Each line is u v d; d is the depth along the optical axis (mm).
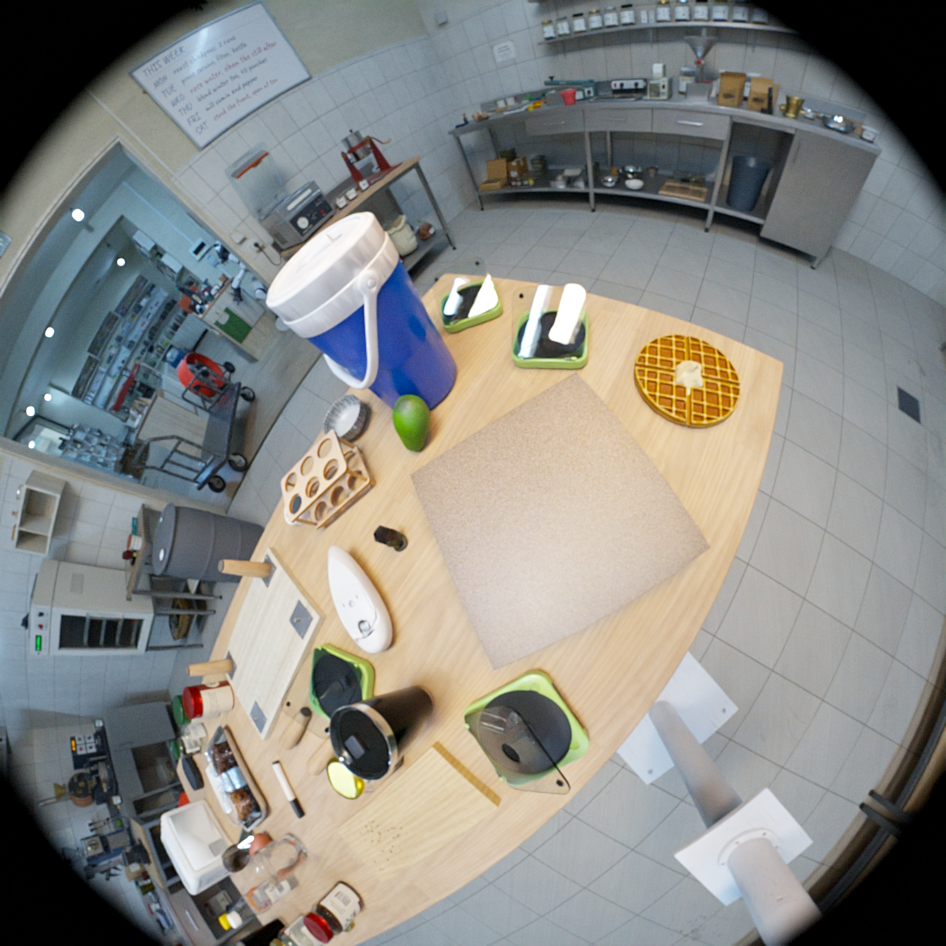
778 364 310
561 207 1961
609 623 312
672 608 290
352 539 482
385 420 541
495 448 399
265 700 425
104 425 4488
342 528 498
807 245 899
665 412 349
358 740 229
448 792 279
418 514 451
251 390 2608
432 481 417
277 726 417
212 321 2298
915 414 576
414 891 232
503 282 563
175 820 295
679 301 1297
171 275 3644
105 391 4292
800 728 545
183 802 611
